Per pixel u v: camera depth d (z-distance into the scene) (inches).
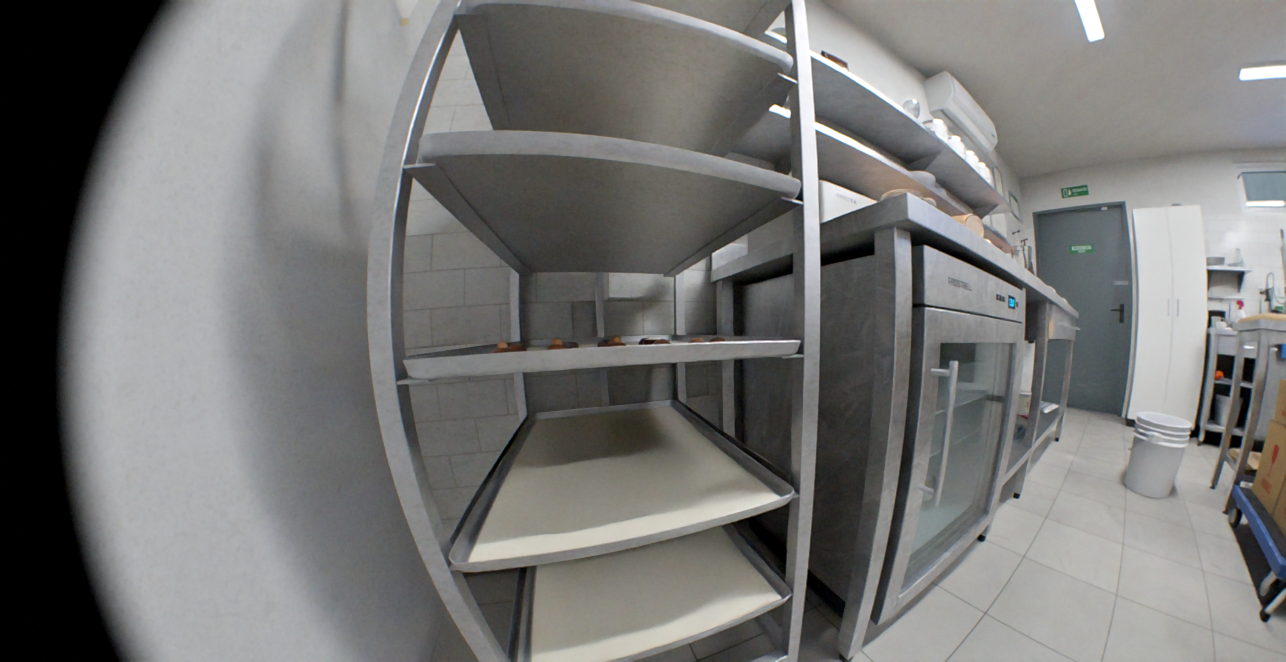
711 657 21.19
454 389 24.52
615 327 32.75
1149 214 49.89
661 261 26.16
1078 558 24.97
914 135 44.43
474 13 5.11
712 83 12.89
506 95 10.54
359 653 6.72
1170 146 39.06
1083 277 85.34
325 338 10.45
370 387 15.66
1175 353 49.24
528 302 27.71
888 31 45.81
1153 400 56.26
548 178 9.55
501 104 10.98
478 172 7.79
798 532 16.08
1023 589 23.66
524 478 15.68
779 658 17.43
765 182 12.01
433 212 20.86
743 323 36.70
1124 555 21.92
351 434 12.73
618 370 33.47
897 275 15.52
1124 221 65.42
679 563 19.40
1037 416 39.24
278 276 5.87
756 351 12.74
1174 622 10.19
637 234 18.06
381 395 6.36
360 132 9.64
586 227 15.75
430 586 18.11
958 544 26.25
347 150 9.03
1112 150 57.33
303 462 7.66
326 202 8.60
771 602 16.06
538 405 29.37
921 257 16.47
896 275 15.53
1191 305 43.03
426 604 16.37
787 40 12.80
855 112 40.54
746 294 35.56
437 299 22.63
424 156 5.83
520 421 26.71
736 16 13.11
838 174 41.96
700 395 38.84
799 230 14.22
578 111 13.61
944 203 47.61
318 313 9.63
